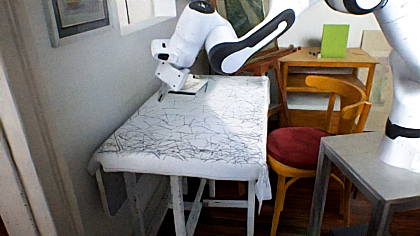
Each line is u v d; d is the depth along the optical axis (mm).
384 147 1020
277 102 2906
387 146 1007
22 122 735
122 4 2067
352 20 2497
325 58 2205
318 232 1354
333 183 2024
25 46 720
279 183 1434
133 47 1366
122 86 1280
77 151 990
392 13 804
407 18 800
